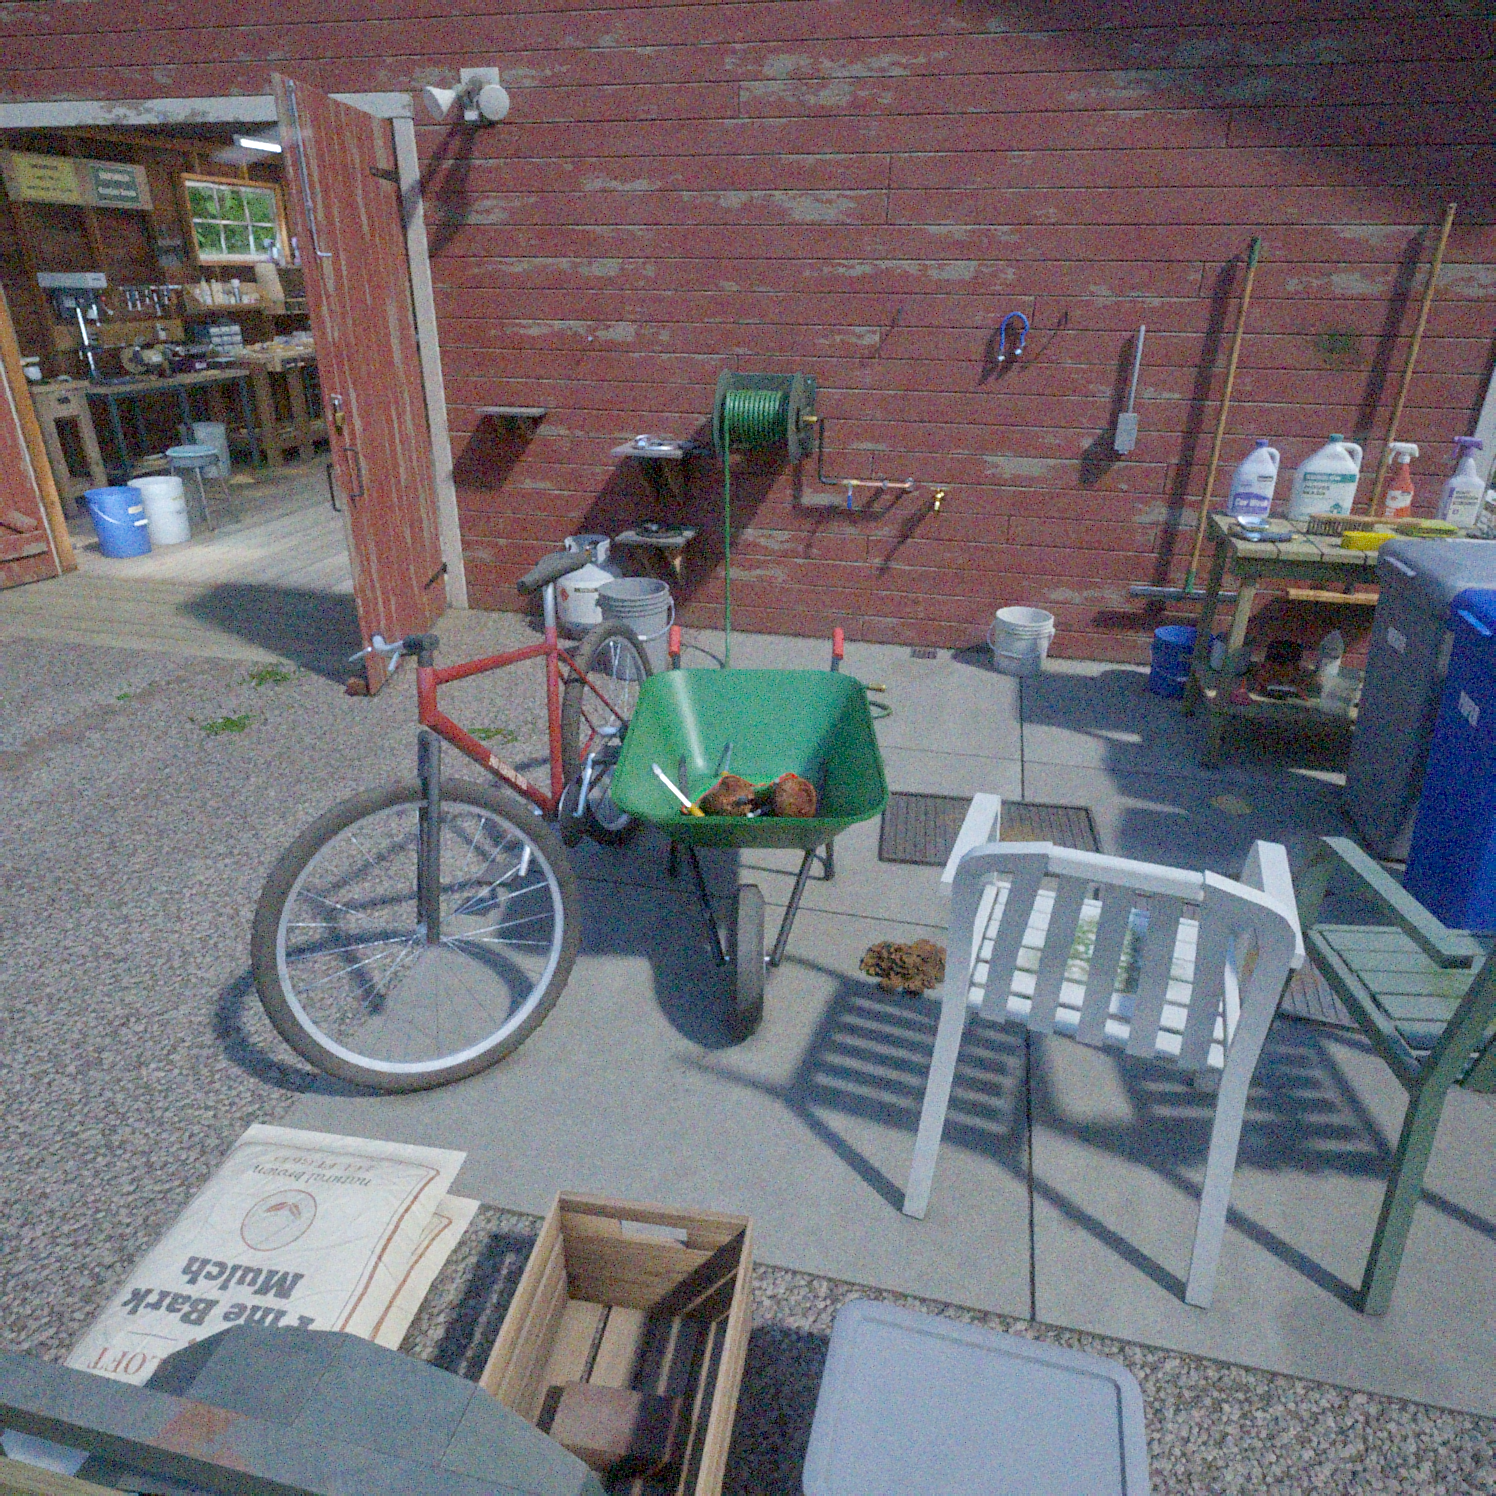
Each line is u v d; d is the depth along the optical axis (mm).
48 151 7221
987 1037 2339
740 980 2152
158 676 4364
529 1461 1025
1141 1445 1339
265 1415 987
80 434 7100
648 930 2707
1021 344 4130
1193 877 1436
